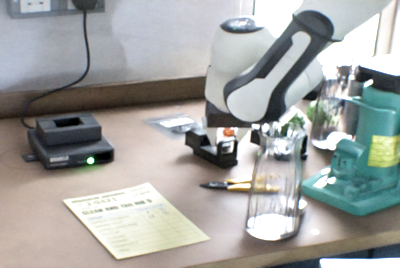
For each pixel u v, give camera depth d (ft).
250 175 5.262
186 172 5.271
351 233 4.672
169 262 4.356
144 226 4.666
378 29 7.247
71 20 6.064
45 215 4.741
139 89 6.158
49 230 4.598
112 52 6.298
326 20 4.093
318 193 4.980
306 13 4.116
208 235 4.607
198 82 6.297
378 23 7.216
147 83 6.156
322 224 4.751
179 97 6.306
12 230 4.584
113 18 6.166
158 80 6.179
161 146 5.595
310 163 5.439
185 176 5.222
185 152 5.525
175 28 6.376
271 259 4.501
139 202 4.901
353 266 4.282
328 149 5.636
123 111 6.098
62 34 6.093
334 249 4.625
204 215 4.800
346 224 4.758
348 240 4.627
